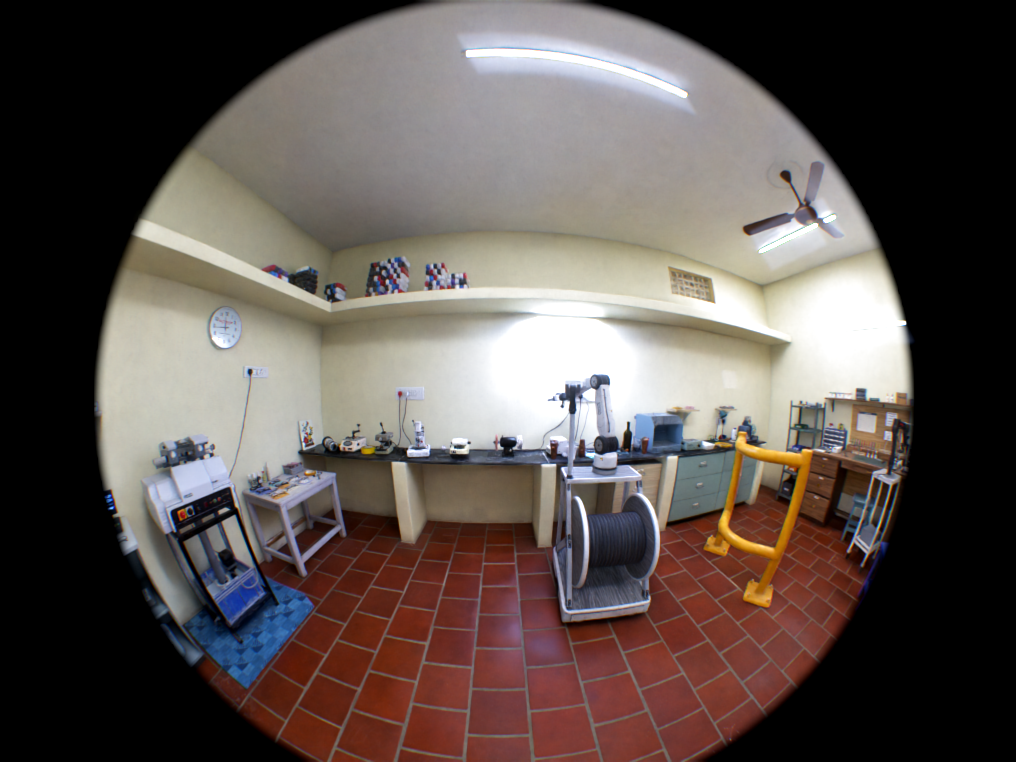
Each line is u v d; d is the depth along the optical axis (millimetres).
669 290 2273
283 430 1738
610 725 406
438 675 747
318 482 1626
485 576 1595
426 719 476
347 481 2376
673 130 710
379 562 1626
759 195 869
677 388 2345
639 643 860
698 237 1790
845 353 1027
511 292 1870
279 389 1692
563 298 1876
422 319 2276
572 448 1477
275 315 1554
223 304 979
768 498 1998
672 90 401
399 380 2312
